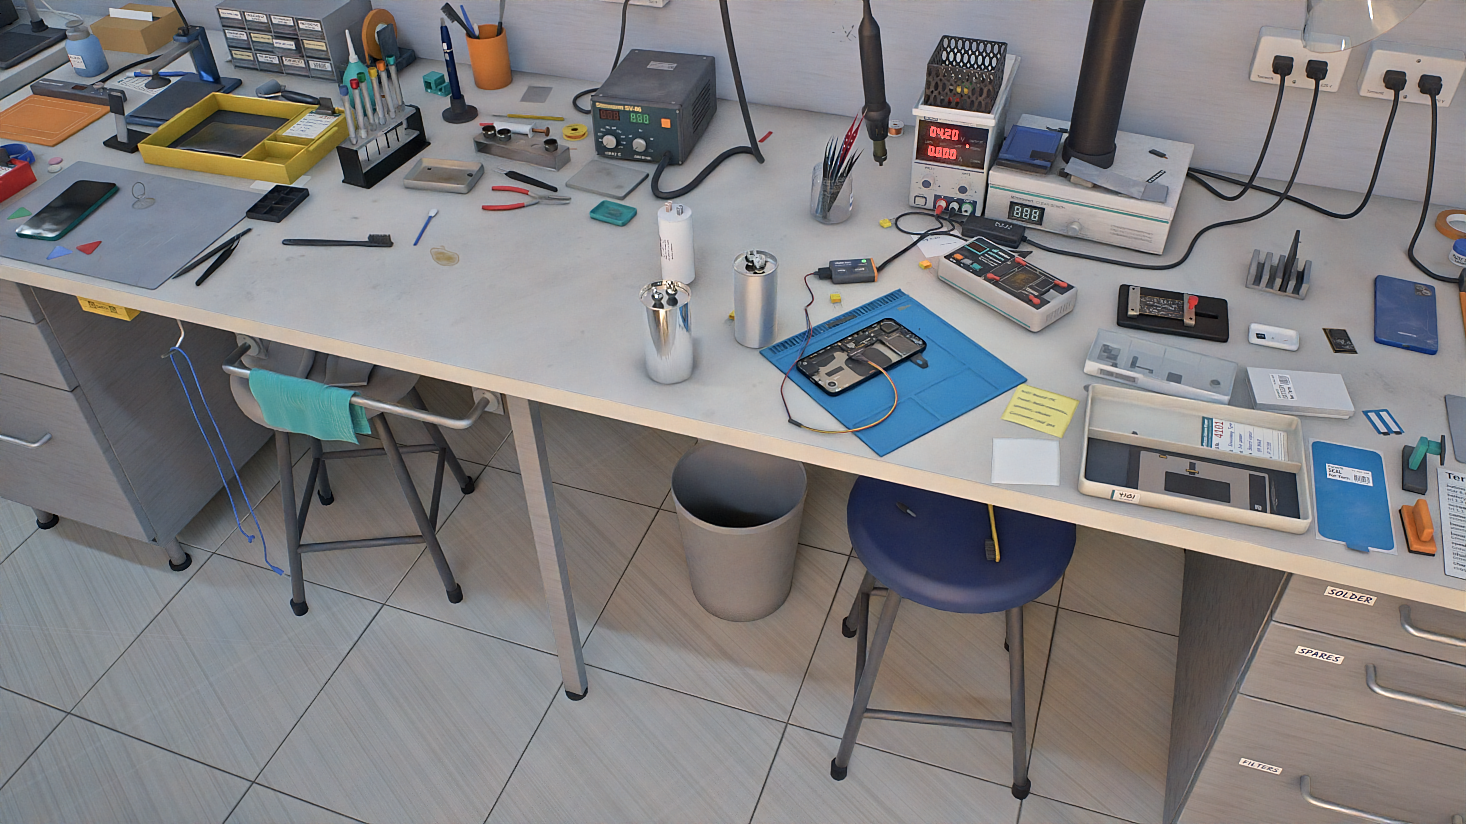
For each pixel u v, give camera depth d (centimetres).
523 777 187.7
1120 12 147.1
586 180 178.2
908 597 155.7
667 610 213.6
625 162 183.9
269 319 153.7
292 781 187.9
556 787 186.2
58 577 222.9
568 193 176.9
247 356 192.0
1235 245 161.9
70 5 240.2
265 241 168.7
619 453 246.4
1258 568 140.7
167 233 170.6
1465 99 159.3
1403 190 170.4
